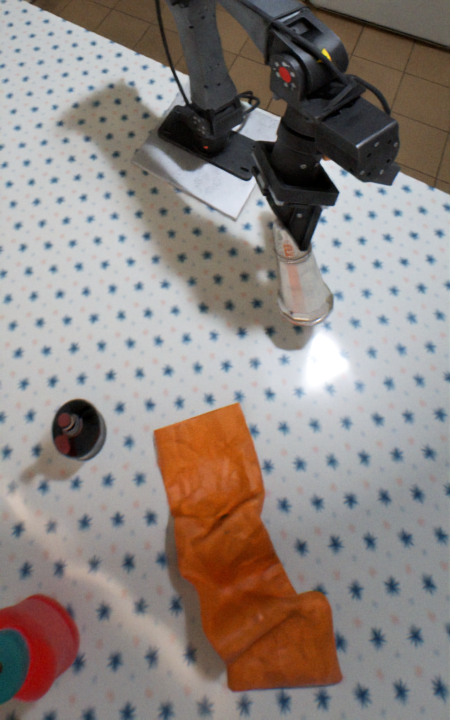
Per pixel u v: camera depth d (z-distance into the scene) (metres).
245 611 0.587
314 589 0.632
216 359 0.790
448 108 2.051
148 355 0.800
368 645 0.601
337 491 0.687
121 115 1.070
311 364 0.777
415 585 0.628
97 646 0.616
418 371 0.762
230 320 0.822
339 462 0.705
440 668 0.587
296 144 0.631
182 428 0.720
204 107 0.862
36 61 1.174
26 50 1.196
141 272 0.876
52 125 1.067
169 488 0.698
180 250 0.894
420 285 0.833
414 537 0.654
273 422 0.737
